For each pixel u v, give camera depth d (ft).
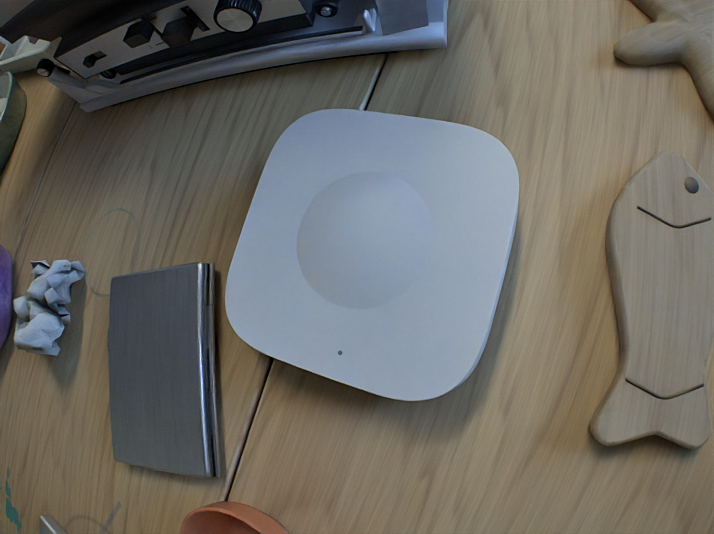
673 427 0.386
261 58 0.667
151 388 0.601
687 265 0.418
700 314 0.402
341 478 0.528
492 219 0.457
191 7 0.581
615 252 0.452
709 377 0.410
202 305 0.606
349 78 0.651
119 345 0.637
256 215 0.547
